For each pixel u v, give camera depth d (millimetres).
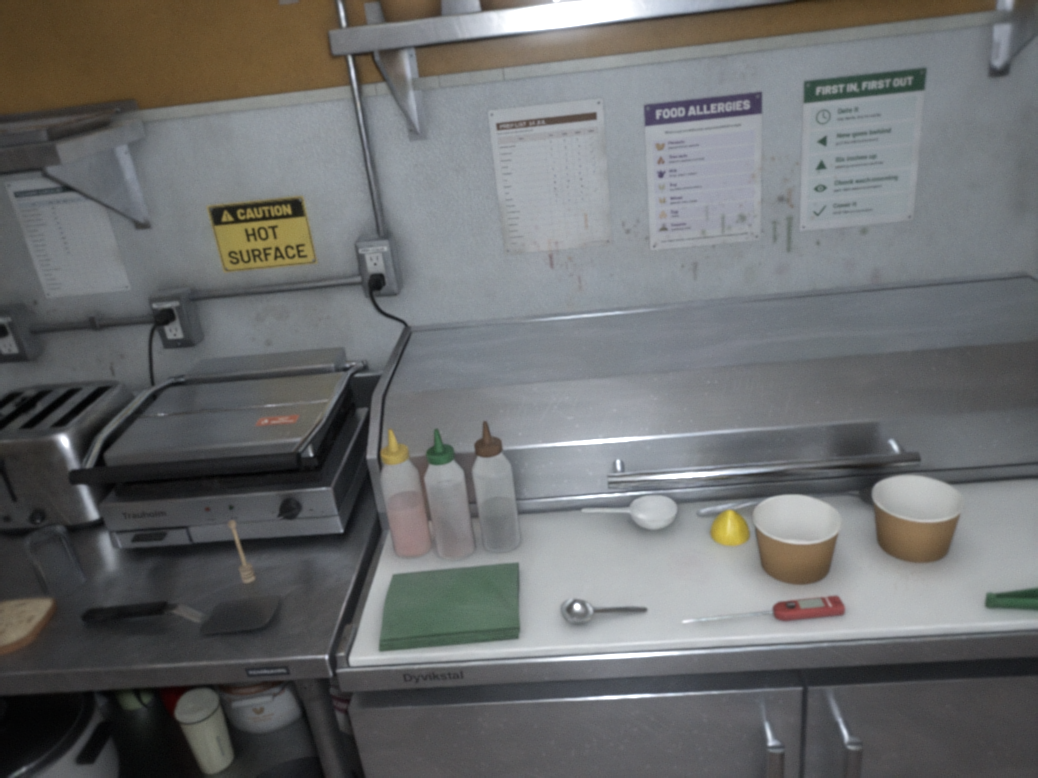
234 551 1403
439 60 1537
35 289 1765
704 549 1227
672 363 1394
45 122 1565
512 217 1653
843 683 1083
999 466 1298
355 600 1290
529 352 1507
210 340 1797
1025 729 1097
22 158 1347
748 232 1645
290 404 1455
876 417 1277
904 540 1135
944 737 1109
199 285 1745
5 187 1675
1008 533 1182
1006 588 1082
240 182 1649
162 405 1518
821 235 1642
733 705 1102
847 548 1192
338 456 1446
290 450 1347
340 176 1635
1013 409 1258
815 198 1611
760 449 1304
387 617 1143
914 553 1139
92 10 1528
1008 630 1033
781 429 1288
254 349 1801
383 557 1299
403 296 1735
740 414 1308
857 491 1317
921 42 1488
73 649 1219
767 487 1330
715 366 1364
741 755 1140
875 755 1128
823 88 1527
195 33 1536
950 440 1283
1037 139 1549
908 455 1236
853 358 1340
